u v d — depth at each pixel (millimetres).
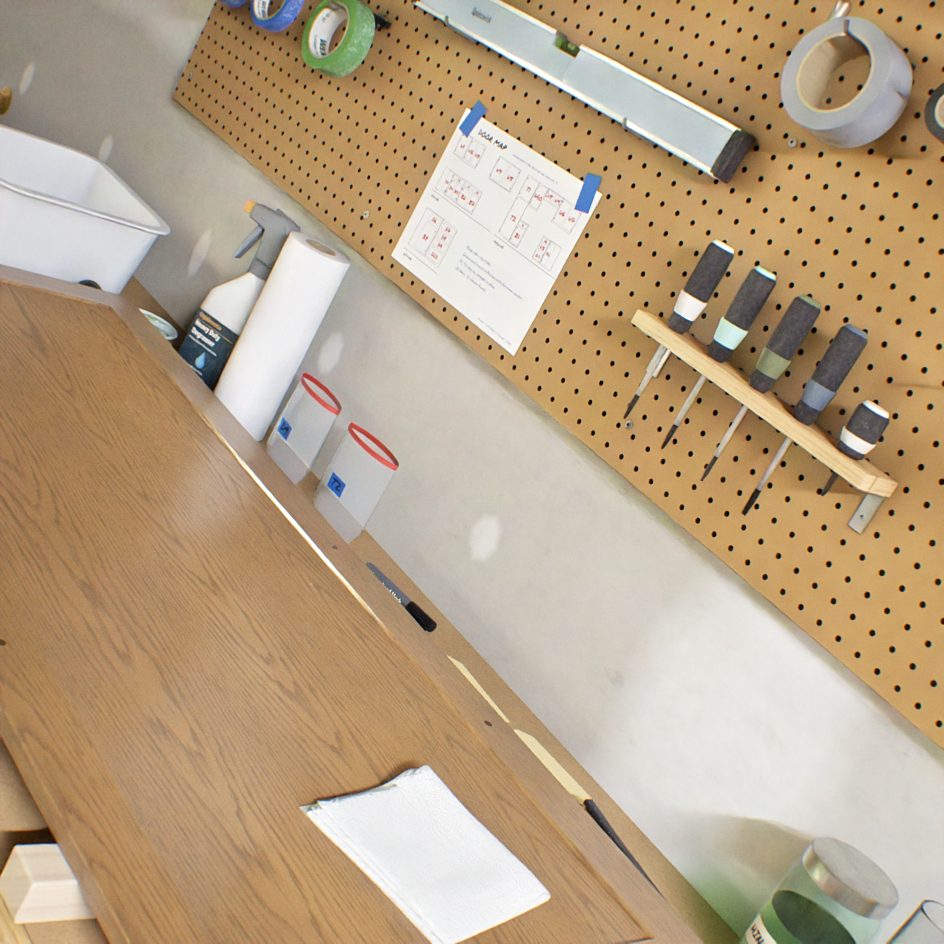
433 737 1300
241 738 1138
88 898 897
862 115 1268
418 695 1361
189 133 2265
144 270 2300
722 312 1447
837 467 1259
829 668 1330
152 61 2384
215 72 2192
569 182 1623
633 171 1559
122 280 2078
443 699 1377
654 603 1487
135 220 2133
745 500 1396
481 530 1679
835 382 1291
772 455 1381
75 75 2575
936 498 1252
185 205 2241
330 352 1927
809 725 1337
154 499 1461
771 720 1366
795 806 1334
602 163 1593
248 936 926
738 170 1457
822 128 1291
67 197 2252
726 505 1411
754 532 1383
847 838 1292
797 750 1342
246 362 1860
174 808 1011
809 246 1384
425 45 1842
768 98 1443
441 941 1019
